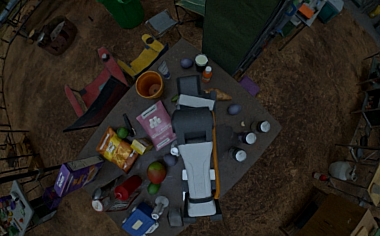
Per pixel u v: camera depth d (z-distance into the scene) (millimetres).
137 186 673
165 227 714
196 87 281
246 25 480
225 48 733
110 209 568
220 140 737
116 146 702
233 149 667
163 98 771
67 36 1802
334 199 1040
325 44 1698
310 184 1561
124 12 1499
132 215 643
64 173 477
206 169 253
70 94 1213
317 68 1681
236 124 738
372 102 1264
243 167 719
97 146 733
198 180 254
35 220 1326
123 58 1856
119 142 709
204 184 256
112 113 782
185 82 278
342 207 883
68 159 1799
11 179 409
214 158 286
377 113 1100
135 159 717
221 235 1591
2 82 2116
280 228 1493
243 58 688
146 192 737
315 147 1601
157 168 638
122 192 547
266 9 349
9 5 1360
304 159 1602
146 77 689
